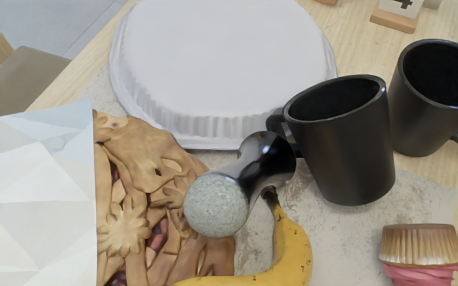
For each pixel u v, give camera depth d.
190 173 0.374
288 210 0.416
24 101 0.834
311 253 0.362
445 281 0.339
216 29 0.494
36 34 1.560
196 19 0.502
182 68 0.456
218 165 0.442
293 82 0.454
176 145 0.396
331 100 0.415
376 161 0.361
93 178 0.369
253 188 0.321
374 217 0.416
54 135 0.387
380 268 0.388
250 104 0.433
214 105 0.430
